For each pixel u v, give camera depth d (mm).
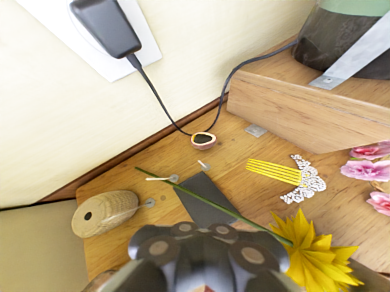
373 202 146
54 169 195
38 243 199
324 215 154
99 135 188
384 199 139
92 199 168
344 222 147
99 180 262
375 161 165
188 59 165
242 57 221
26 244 189
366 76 110
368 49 96
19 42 84
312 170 182
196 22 134
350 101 110
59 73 108
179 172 231
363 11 88
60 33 87
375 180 153
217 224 62
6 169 152
